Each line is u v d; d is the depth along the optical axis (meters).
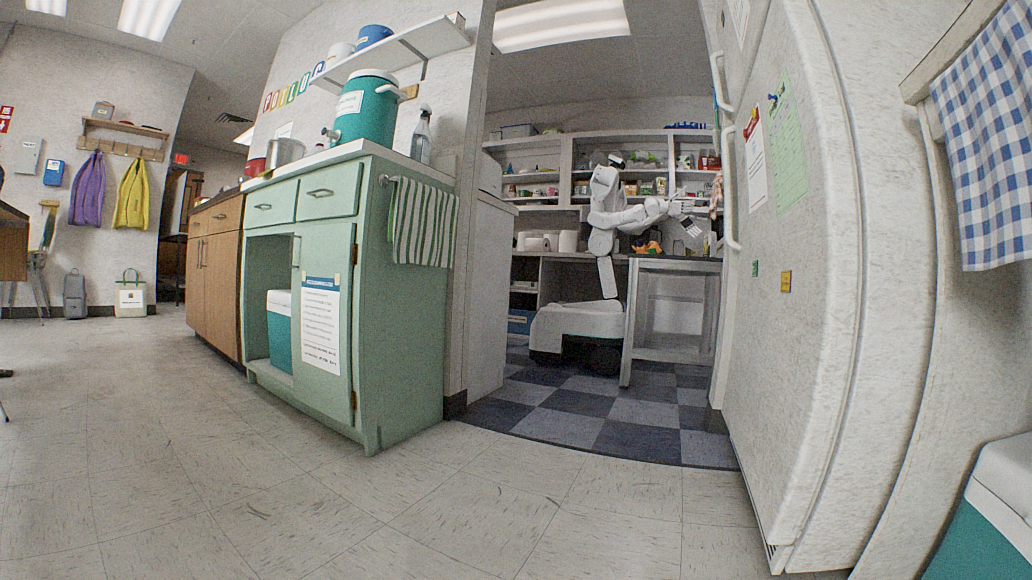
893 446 0.303
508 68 2.958
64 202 1.096
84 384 0.615
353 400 0.859
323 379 0.900
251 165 1.341
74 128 1.021
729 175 1.027
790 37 0.398
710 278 2.202
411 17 1.357
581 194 3.251
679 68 2.575
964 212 0.150
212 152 4.270
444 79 1.249
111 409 0.592
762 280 0.756
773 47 0.496
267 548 0.424
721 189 1.140
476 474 0.868
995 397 0.143
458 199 1.116
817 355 0.402
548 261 3.194
